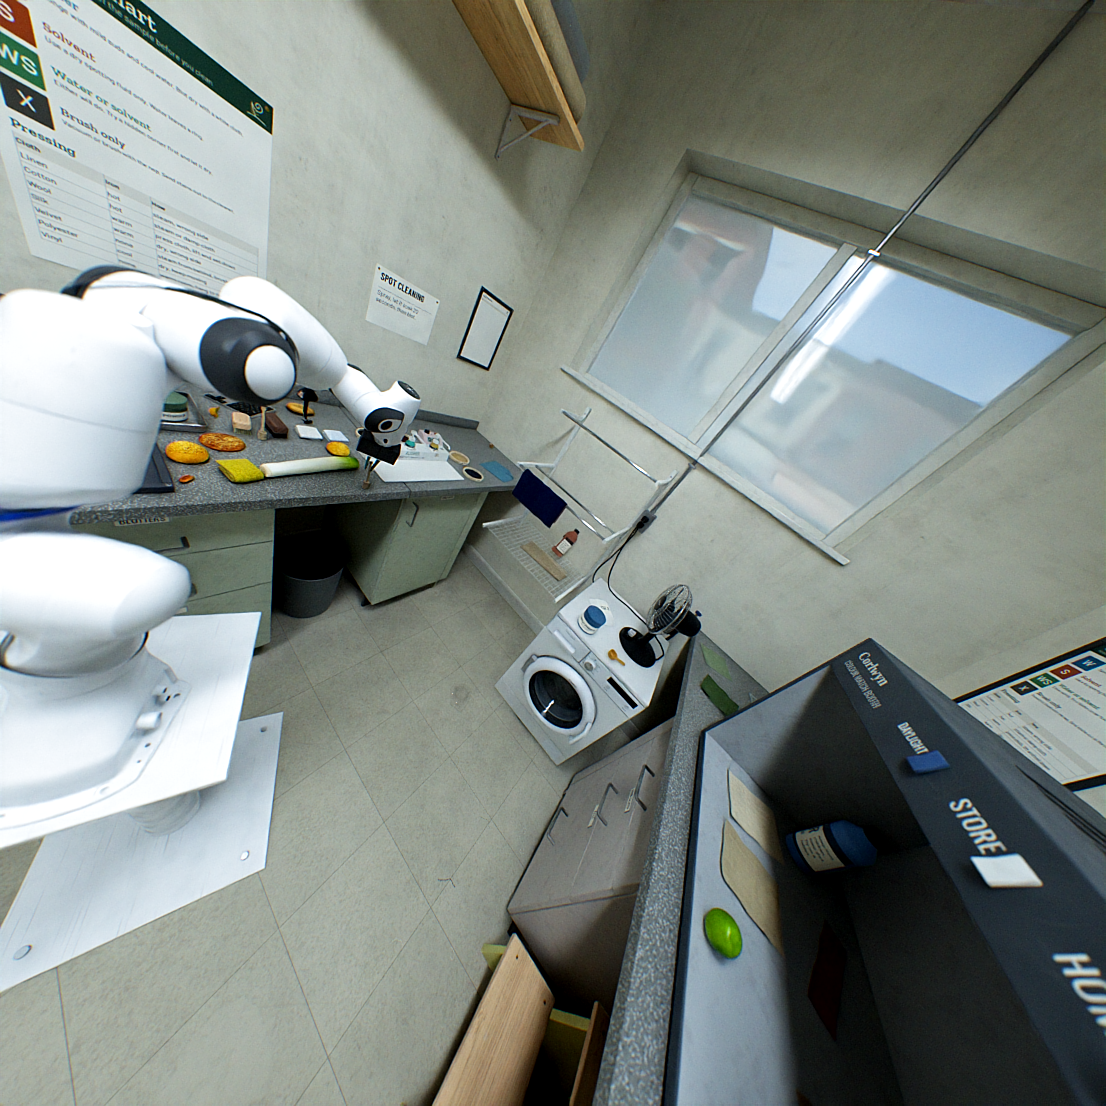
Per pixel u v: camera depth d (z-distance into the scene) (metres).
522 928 0.903
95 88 0.564
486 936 0.932
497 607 2.095
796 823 0.797
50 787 0.353
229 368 0.321
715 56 1.077
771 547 1.264
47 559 0.276
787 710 0.765
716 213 1.264
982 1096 0.414
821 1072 0.434
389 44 0.771
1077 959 0.232
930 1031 0.483
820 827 0.695
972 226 0.842
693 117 1.146
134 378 0.281
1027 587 0.902
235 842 0.818
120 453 0.291
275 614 1.327
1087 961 0.228
